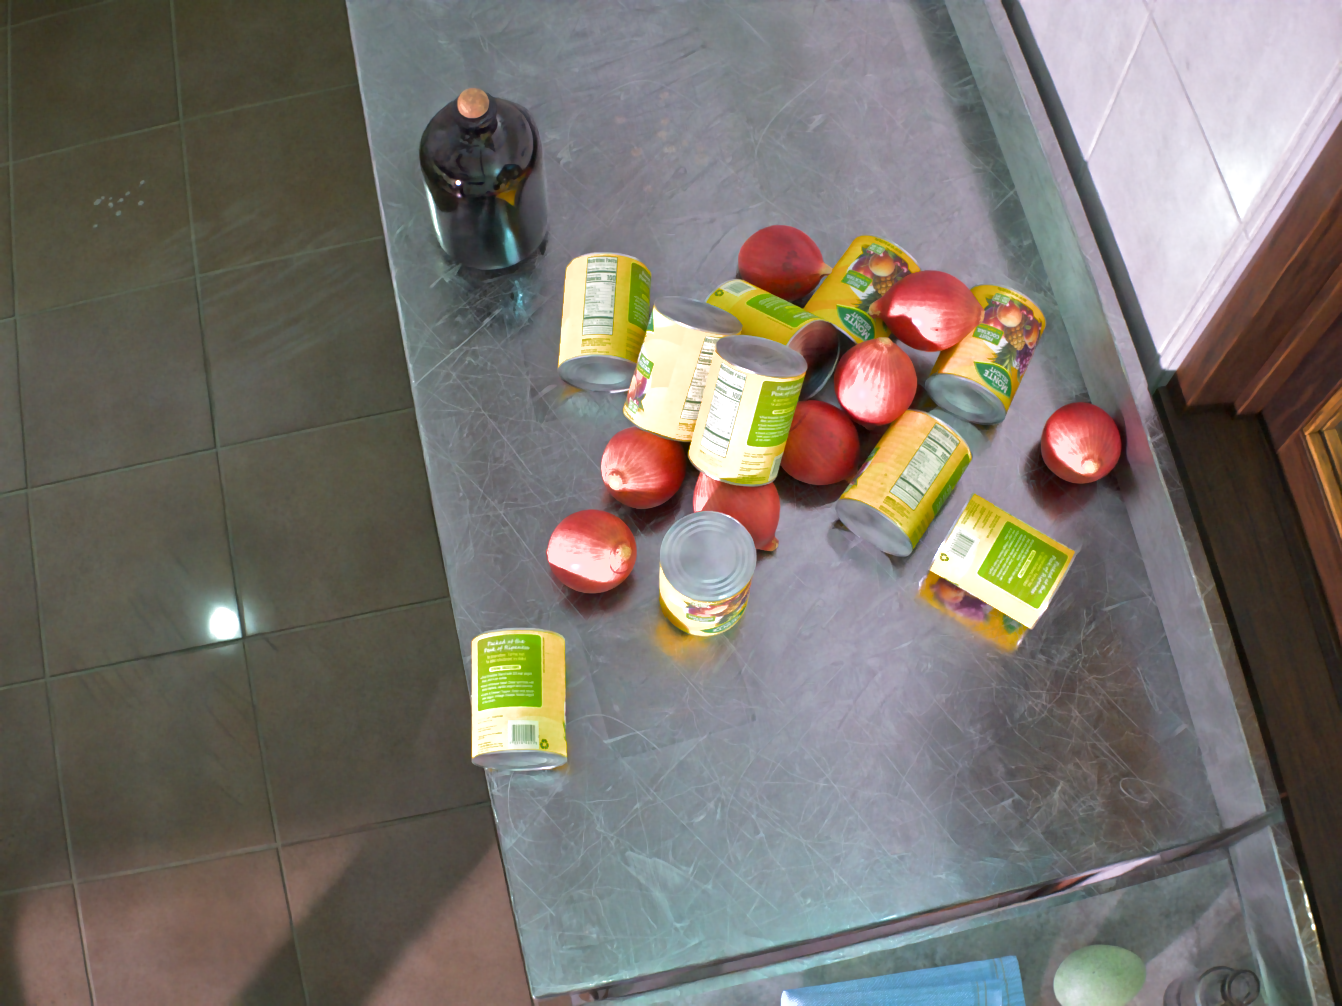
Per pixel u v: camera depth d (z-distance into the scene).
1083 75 1.426
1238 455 1.415
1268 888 1.280
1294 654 1.354
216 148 2.615
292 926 2.207
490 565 1.436
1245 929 1.331
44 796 2.257
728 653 1.412
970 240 1.550
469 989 2.181
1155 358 1.419
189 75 2.665
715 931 1.333
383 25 1.627
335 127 2.628
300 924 2.206
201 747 2.286
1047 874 1.351
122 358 2.486
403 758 2.287
